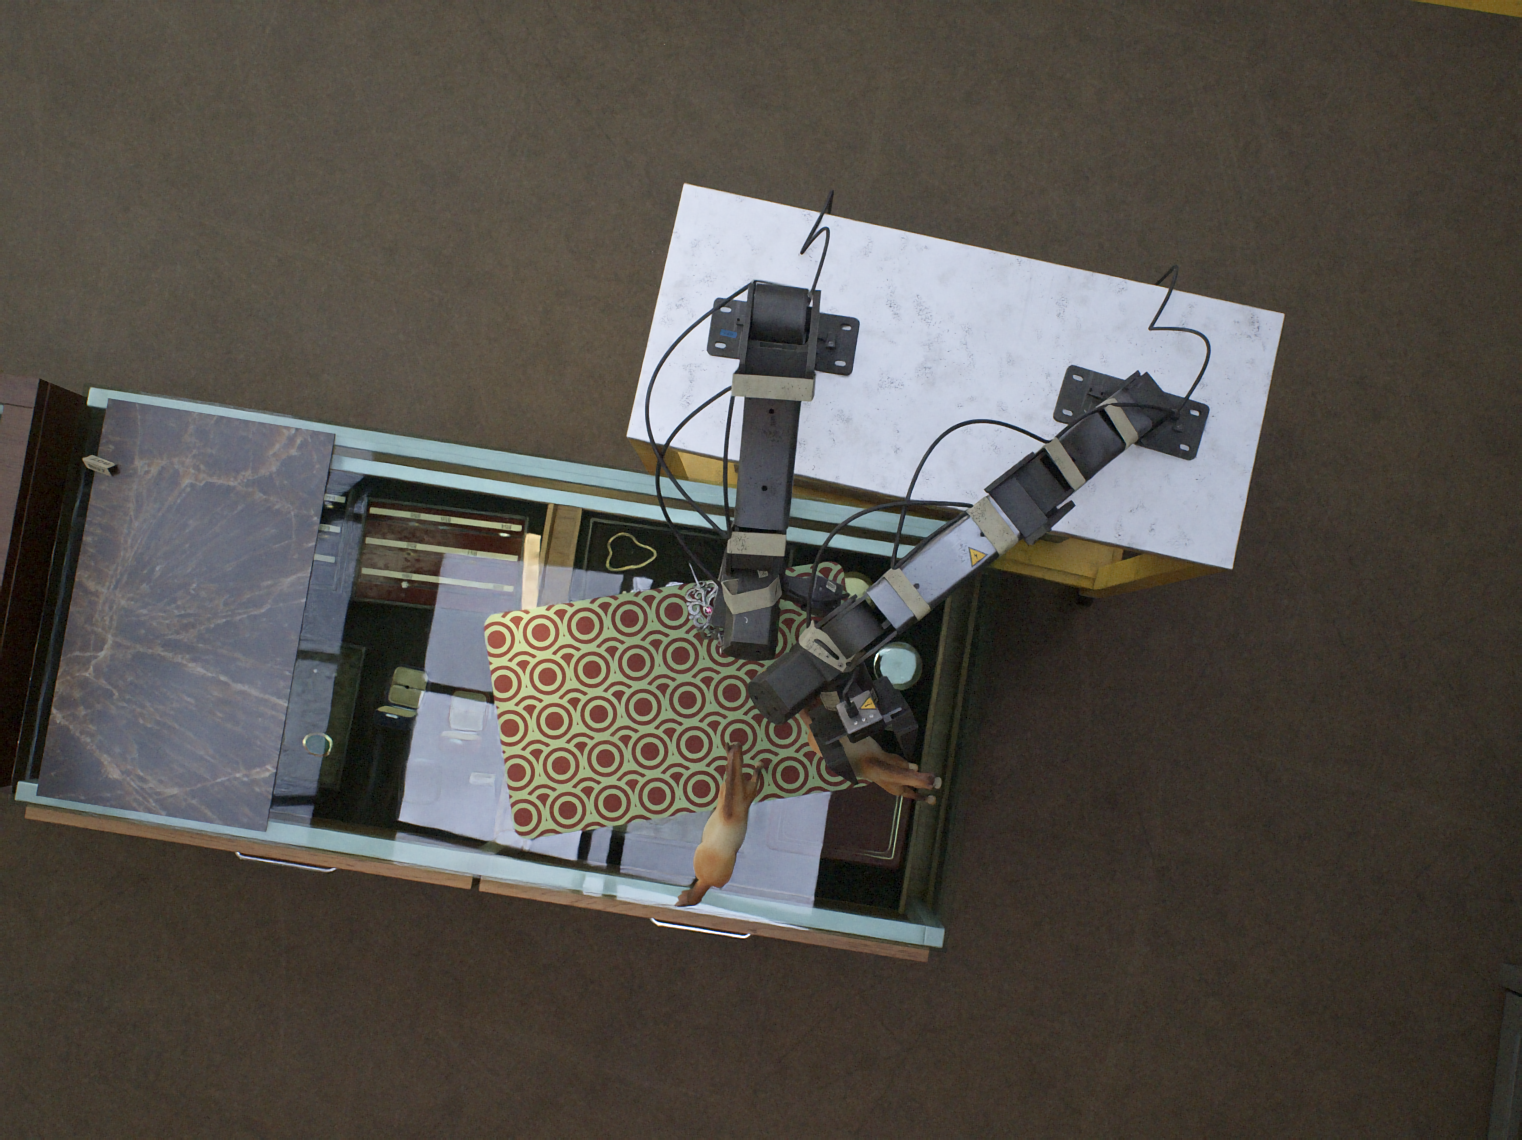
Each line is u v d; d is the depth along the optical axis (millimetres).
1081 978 3042
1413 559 3084
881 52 3139
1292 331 3108
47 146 3131
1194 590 3081
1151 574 2435
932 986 3041
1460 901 3049
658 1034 3037
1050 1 3144
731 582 1907
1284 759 3064
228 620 2147
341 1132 3027
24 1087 3033
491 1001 3040
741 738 2137
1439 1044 3034
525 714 2139
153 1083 3033
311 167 3128
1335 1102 3028
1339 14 3142
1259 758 3064
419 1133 3027
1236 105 3133
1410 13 3142
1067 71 3137
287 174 3127
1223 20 3142
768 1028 3037
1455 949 3044
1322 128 3130
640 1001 3040
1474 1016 3037
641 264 3117
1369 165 3126
